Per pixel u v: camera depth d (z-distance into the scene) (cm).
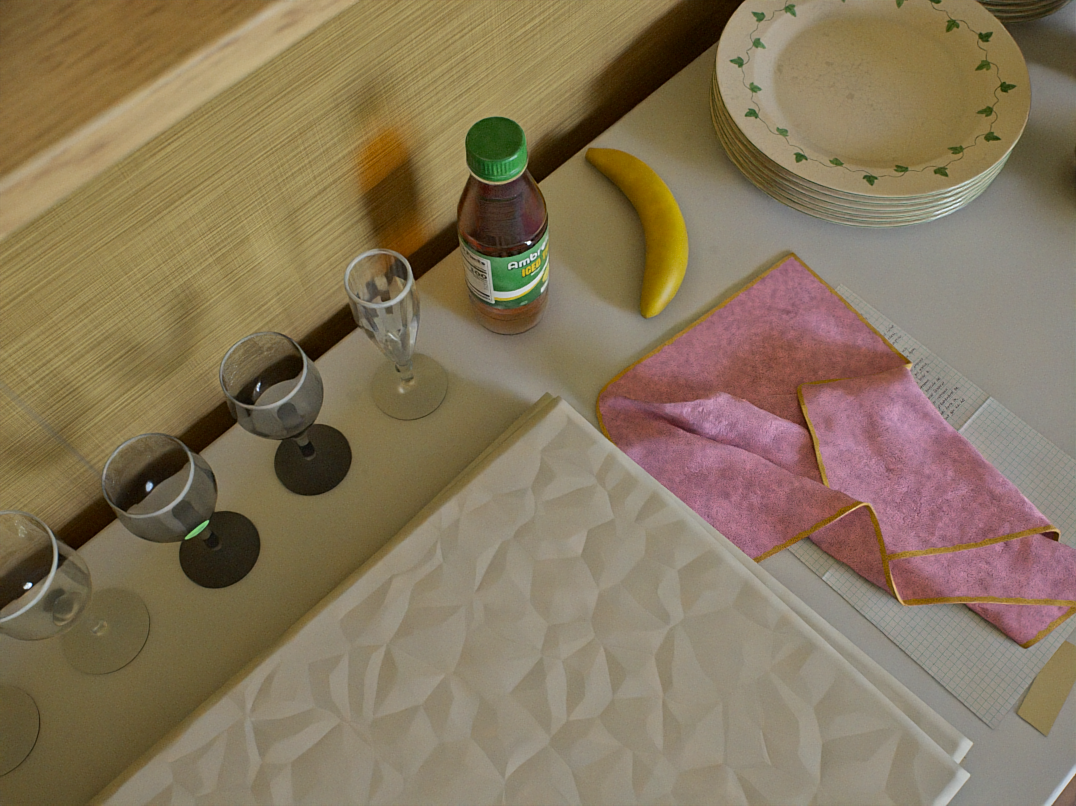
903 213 83.7
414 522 73.5
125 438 76.2
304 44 62.9
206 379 78.7
